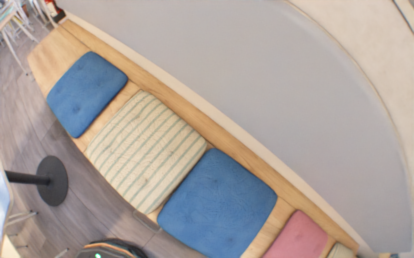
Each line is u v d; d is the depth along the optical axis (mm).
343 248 540
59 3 544
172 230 502
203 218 525
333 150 302
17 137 852
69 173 902
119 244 752
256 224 539
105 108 626
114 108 632
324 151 327
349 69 167
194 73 438
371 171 236
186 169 576
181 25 319
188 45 362
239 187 573
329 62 185
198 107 671
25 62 1059
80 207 852
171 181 551
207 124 670
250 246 550
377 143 191
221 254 493
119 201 921
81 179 911
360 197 313
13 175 448
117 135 562
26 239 605
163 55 454
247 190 574
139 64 691
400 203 171
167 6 289
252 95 366
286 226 570
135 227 889
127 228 877
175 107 671
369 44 130
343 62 168
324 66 197
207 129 664
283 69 259
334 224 617
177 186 586
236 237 524
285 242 530
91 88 595
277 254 510
